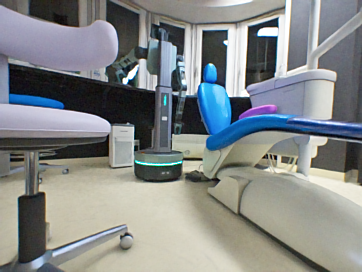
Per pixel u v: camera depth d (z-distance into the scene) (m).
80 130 0.328
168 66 1.521
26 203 0.383
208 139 1.292
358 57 1.760
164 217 0.873
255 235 0.742
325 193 0.796
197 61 2.906
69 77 1.557
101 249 0.624
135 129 2.428
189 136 2.631
